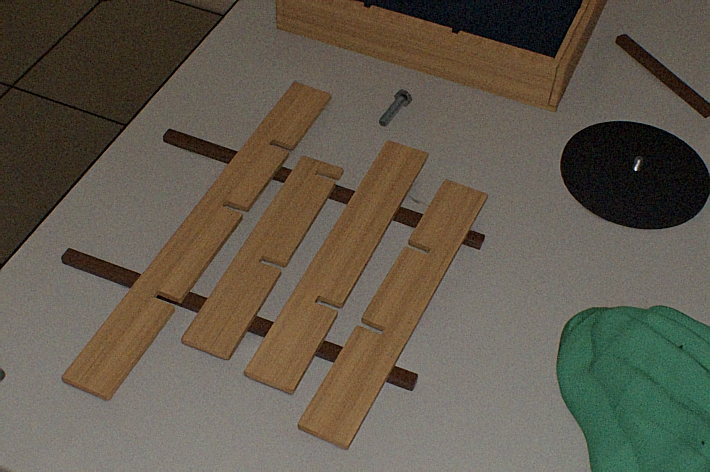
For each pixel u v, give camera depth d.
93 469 0.597
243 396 0.634
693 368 0.583
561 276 0.708
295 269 0.703
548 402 0.639
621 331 0.612
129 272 0.686
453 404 0.635
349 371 0.634
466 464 0.608
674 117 0.823
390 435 0.619
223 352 0.640
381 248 0.718
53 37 2.225
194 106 0.810
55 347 0.652
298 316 0.661
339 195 0.741
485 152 0.787
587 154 0.778
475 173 0.771
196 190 0.749
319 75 0.840
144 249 0.709
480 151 0.788
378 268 0.706
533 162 0.782
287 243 0.702
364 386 0.627
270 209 0.722
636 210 0.741
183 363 0.648
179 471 0.598
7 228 1.855
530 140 0.798
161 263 0.686
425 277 0.687
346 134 0.795
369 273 0.703
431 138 0.795
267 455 0.607
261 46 0.863
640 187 0.757
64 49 2.199
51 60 2.173
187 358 0.651
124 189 0.747
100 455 0.603
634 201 0.747
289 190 0.736
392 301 0.672
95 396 0.629
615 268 0.714
